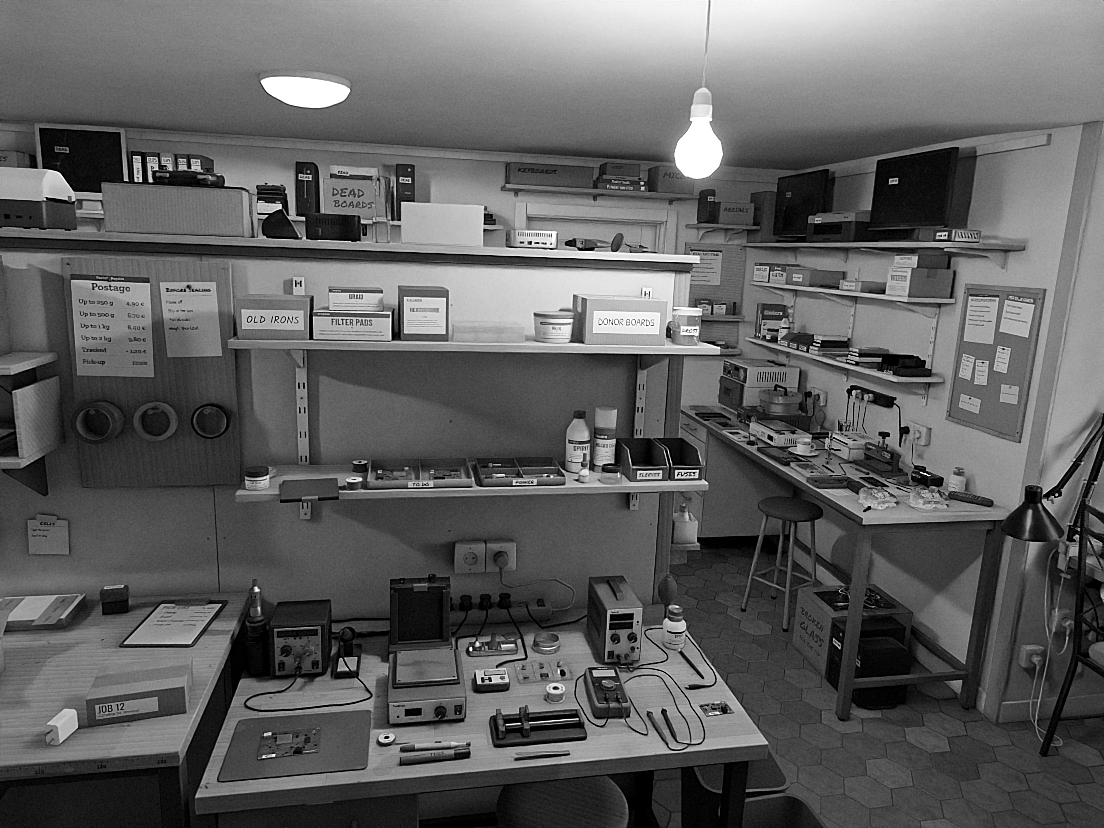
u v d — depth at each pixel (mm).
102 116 3614
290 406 1949
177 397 1877
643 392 2111
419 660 1767
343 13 1839
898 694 3181
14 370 1615
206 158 3894
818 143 3575
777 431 3898
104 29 2069
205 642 1759
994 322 3100
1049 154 2848
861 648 3127
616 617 1891
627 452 1959
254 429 1944
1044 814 2596
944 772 2791
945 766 2825
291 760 1516
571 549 2182
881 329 3857
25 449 1661
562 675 1850
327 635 1823
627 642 1913
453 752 1541
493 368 2029
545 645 1954
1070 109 2524
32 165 3823
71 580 1935
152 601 1946
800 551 4632
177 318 1839
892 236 3582
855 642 3004
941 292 3307
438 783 1501
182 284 1825
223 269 1834
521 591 2179
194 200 1759
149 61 2429
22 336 1798
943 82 2292
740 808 1692
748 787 2363
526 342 1826
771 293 4835
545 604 2147
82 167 3775
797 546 4692
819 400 4371
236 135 4067
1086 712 3184
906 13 1676
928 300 3292
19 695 1531
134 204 1734
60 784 2039
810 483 3262
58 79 2775
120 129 3764
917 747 2930
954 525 2983
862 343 4019
